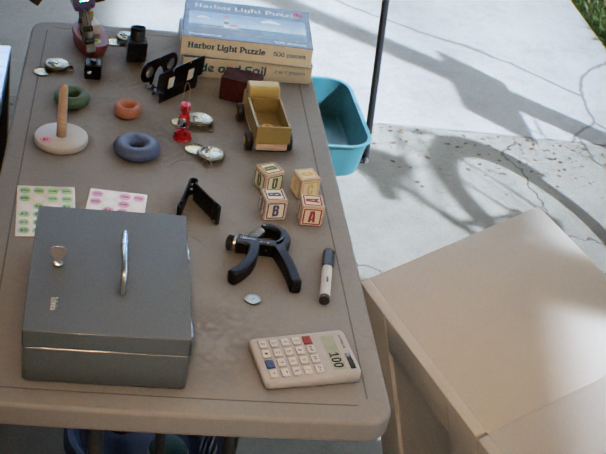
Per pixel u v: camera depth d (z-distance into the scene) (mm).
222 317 1776
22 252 1828
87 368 1586
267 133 2153
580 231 3580
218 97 2353
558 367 1739
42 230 1729
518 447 1638
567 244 1935
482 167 3812
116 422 1581
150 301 1632
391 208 3515
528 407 1690
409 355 1822
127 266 1635
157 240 1755
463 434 1712
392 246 3347
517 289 1873
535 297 1854
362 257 3278
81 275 1655
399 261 3290
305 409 1635
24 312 1567
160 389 1621
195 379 1650
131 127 2202
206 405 1609
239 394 1639
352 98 3303
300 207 2008
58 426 1576
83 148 2105
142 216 1801
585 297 1839
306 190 2077
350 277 1914
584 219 3644
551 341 1780
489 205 3620
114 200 1987
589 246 3516
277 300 1832
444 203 3587
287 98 2396
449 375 1757
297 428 1623
